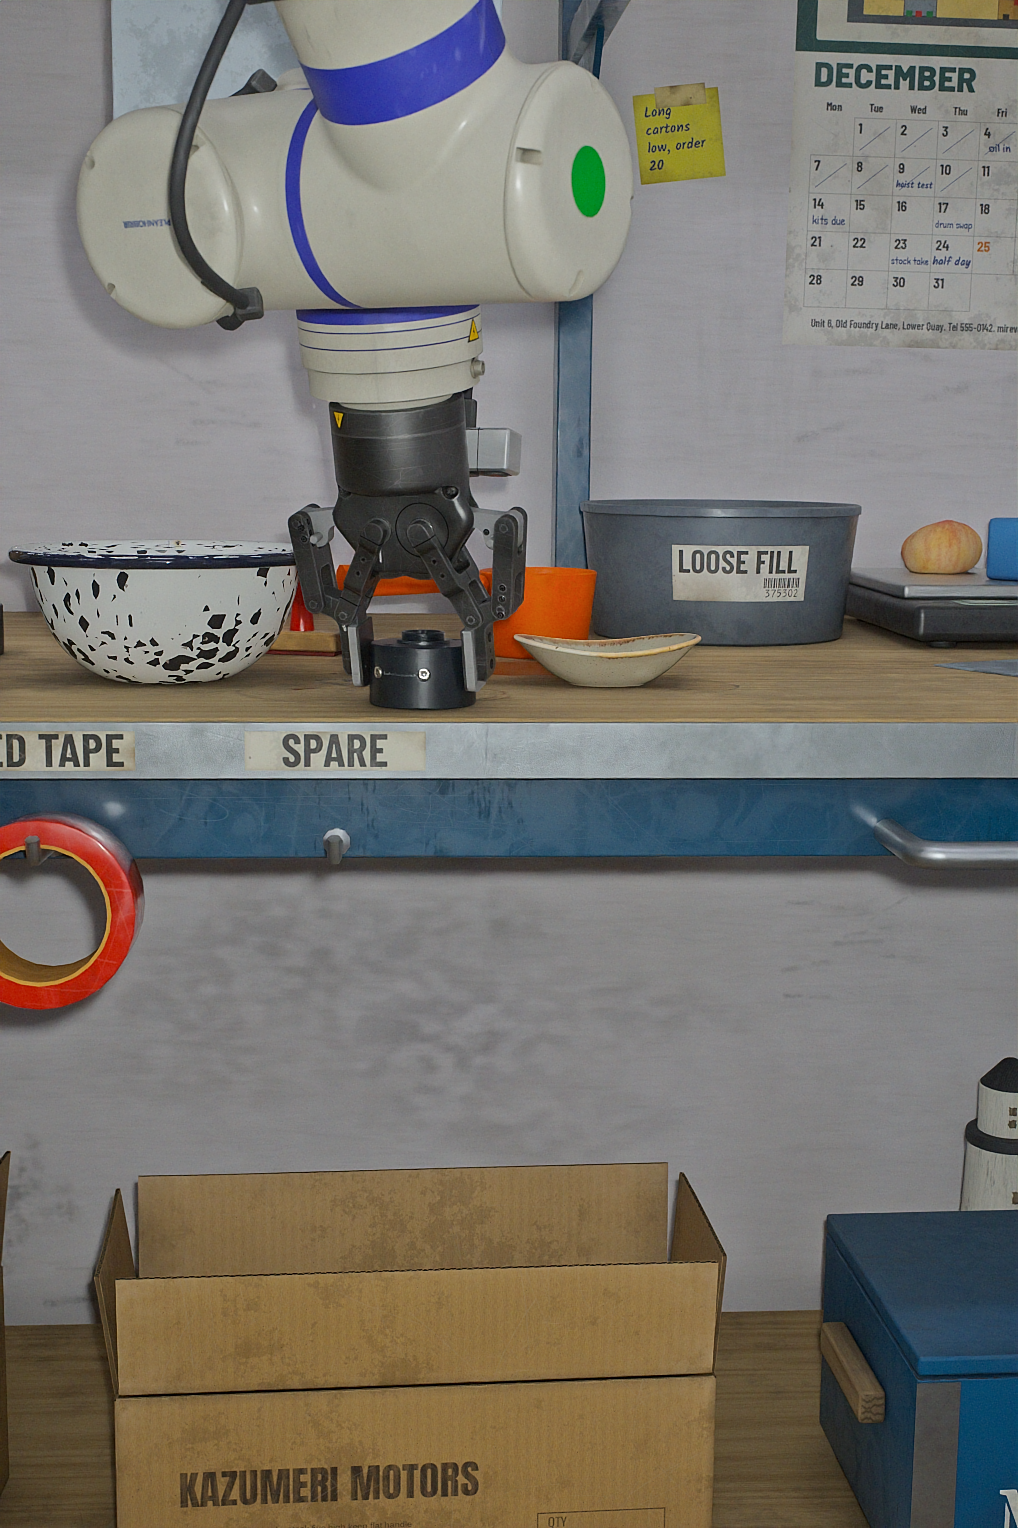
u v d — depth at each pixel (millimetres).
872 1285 1471
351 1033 1851
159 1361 1344
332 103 832
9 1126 1843
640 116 1736
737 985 1868
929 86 1748
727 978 1866
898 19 1737
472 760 1105
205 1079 1849
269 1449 1365
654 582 1517
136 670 1212
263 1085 1853
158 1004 1834
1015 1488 1373
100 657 1210
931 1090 1897
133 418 1749
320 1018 1847
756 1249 1911
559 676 1251
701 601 1506
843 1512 1532
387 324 1031
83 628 1199
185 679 1226
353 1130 1866
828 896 1860
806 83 1740
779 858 1851
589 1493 1394
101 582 1179
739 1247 1910
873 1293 1466
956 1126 1905
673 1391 1388
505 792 1137
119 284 930
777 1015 1875
